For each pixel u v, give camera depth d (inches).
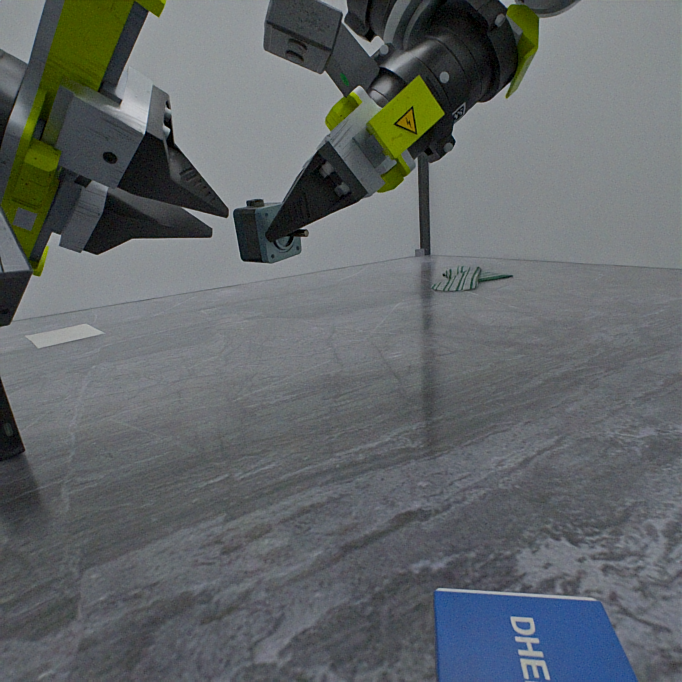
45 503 9.03
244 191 35.45
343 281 33.70
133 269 32.52
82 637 5.96
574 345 15.45
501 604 4.79
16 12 26.28
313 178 10.23
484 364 14.43
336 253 41.03
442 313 21.46
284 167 36.72
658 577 6.10
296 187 10.22
